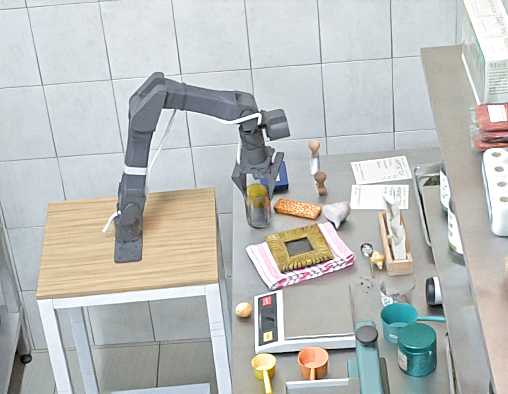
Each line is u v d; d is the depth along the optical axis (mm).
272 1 3764
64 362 3441
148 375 4365
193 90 3237
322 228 3395
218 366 3469
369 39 3833
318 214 3473
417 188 3484
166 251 3409
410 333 2954
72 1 3764
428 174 3573
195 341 4479
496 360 1833
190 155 4064
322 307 3112
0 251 4192
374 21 3800
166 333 4474
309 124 3999
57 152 4057
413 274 3250
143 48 3851
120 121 3993
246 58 3869
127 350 4472
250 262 3344
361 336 2777
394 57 3868
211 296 3334
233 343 3106
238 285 3275
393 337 3044
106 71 3895
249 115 3266
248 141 3320
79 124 4000
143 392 3941
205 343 4467
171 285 3310
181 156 4066
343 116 3983
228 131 4014
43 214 4191
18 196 4152
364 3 3768
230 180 4116
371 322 2846
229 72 3897
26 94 3940
